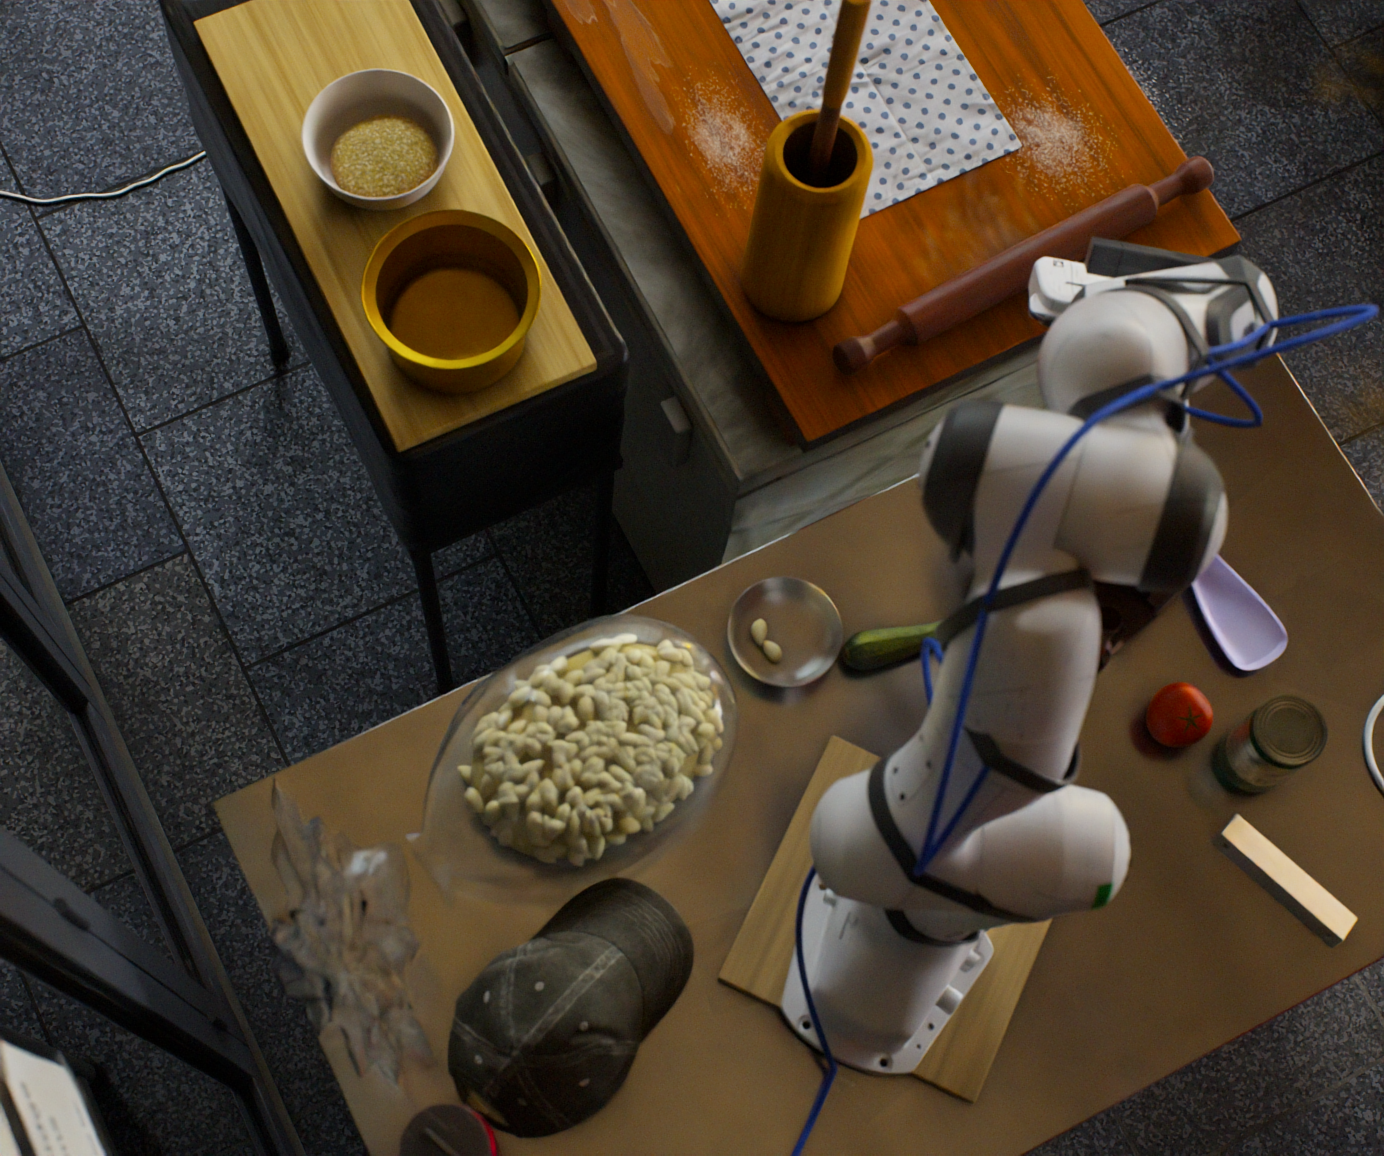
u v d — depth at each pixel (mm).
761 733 1991
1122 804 1988
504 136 2118
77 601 2849
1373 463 3029
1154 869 1968
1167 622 2053
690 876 1941
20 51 3132
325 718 2814
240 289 3021
